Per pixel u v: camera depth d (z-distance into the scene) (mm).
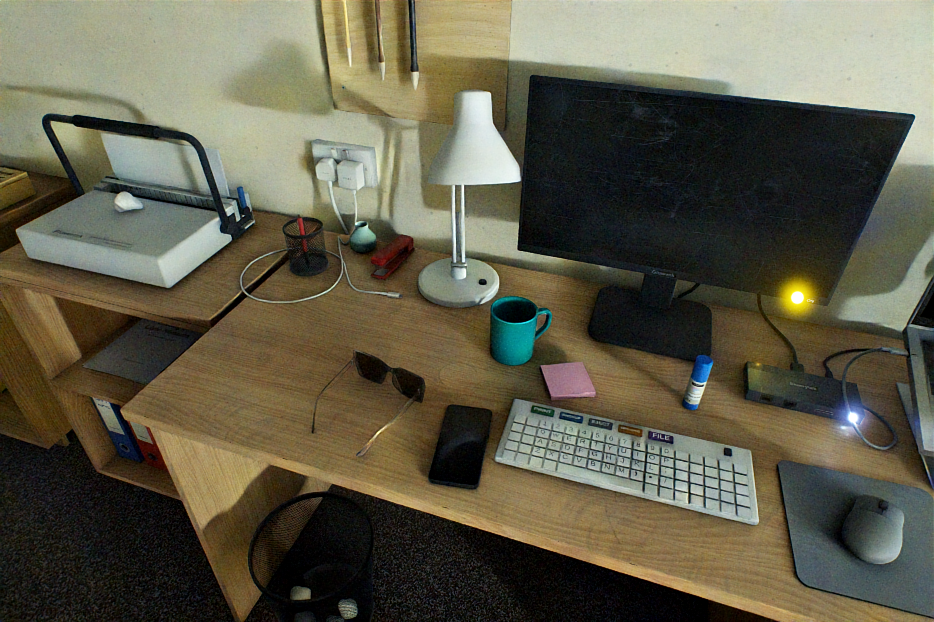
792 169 889
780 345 1092
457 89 1155
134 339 1601
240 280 1232
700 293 1252
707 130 897
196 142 1175
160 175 1380
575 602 1451
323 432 906
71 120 1236
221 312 1160
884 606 700
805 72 969
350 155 1307
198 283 1227
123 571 1498
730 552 754
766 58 975
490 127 824
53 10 1378
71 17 1372
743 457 861
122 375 1487
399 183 1339
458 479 828
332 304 1175
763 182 913
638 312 1145
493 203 1290
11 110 1606
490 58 1101
